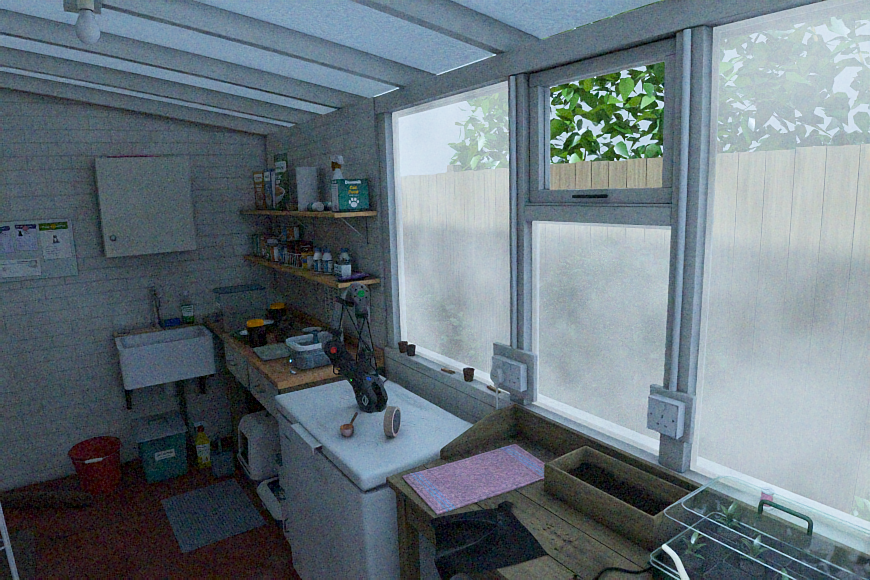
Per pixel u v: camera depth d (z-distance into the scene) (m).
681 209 1.228
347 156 2.635
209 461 3.353
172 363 3.092
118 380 3.344
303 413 2.030
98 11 1.540
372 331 2.642
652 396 1.324
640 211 1.340
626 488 1.361
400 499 1.514
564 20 1.564
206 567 2.410
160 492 3.057
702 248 1.242
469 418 2.046
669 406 1.282
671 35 1.225
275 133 3.474
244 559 2.468
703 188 1.213
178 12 1.654
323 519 1.912
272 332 3.152
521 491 1.437
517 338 1.787
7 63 2.319
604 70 1.402
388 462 1.639
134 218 3.054
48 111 2.948
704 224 1.234
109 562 2.435
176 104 3.280
